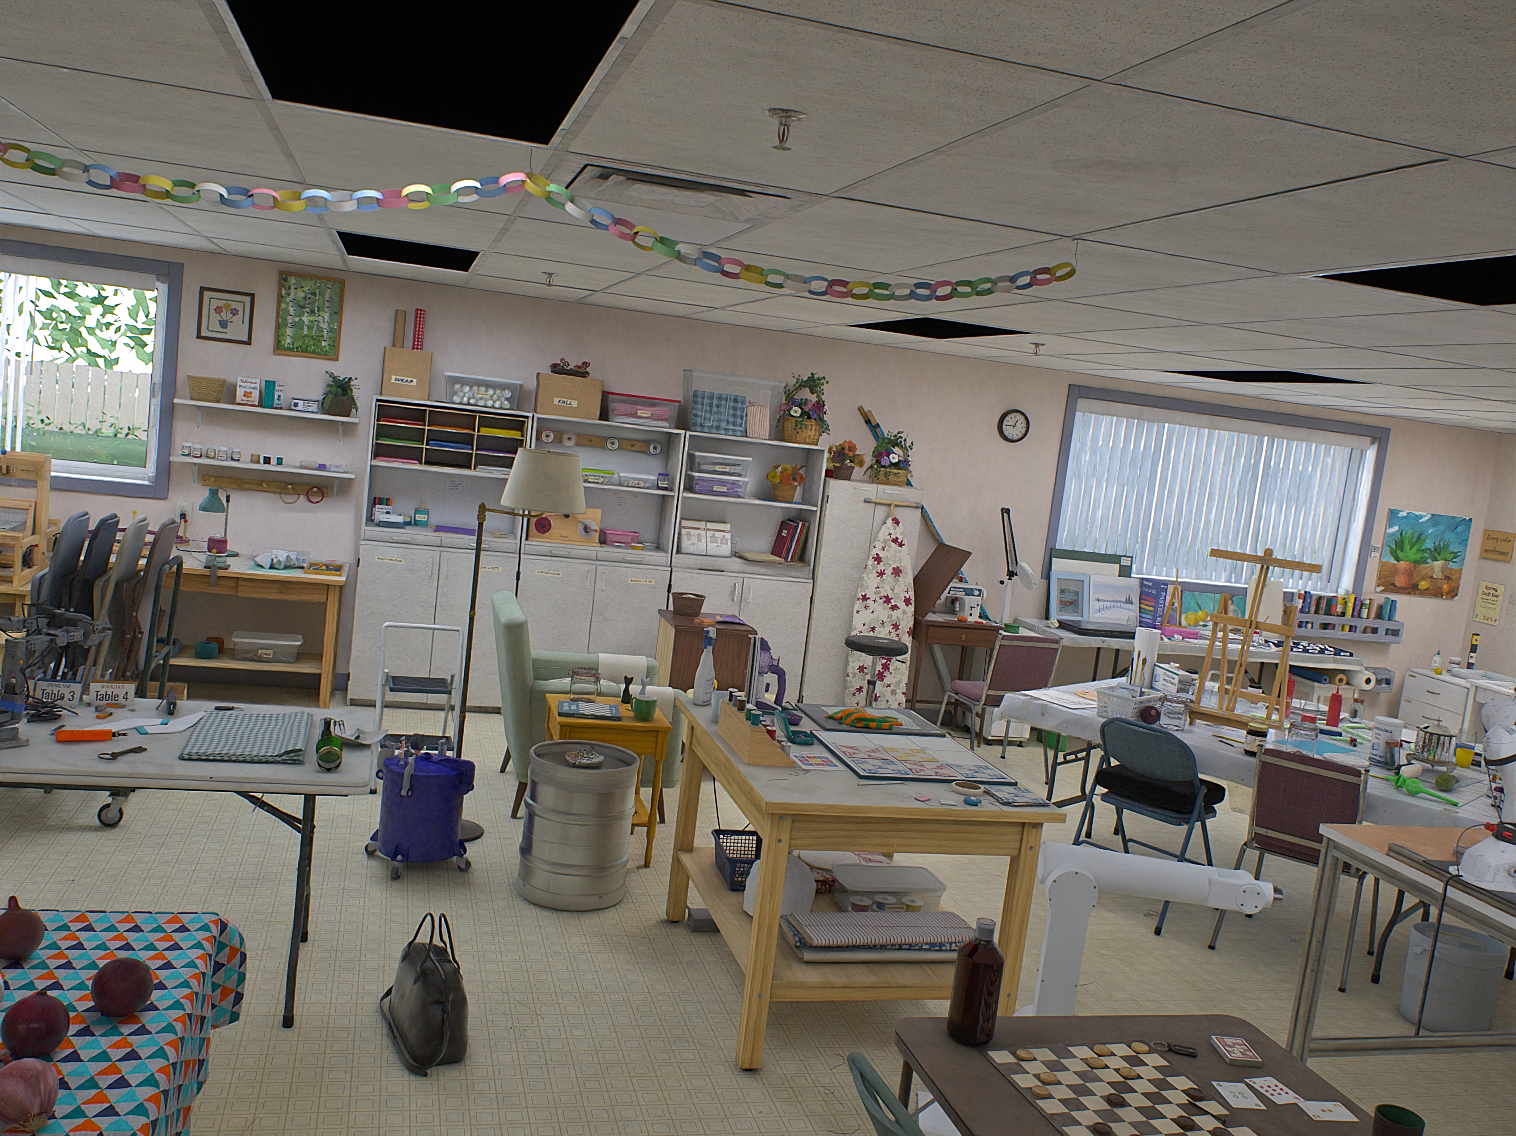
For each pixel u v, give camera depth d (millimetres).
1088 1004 4400
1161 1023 2603
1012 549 8159
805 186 2882
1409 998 4573
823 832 3628
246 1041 3508
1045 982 2990
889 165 2545
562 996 3997
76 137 3435
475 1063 3541
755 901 3653
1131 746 5291
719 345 7697
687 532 7612
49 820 4917
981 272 3974
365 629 7050
